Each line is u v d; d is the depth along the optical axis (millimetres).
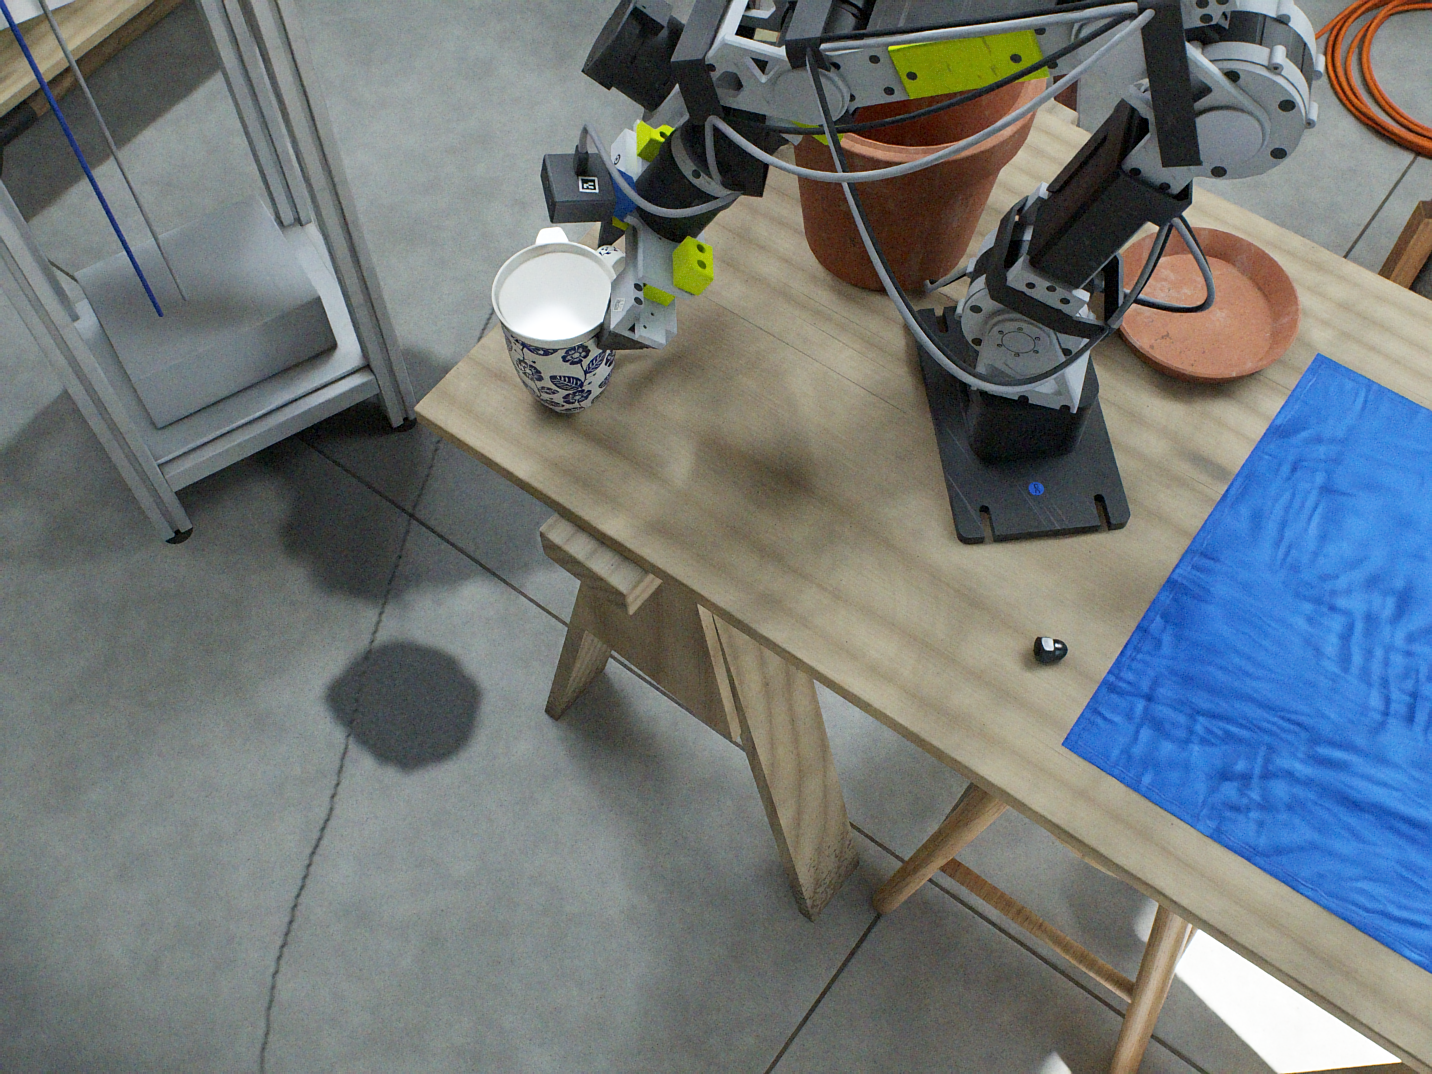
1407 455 1175
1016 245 1044
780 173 1322
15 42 2144
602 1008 1706
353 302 1829
